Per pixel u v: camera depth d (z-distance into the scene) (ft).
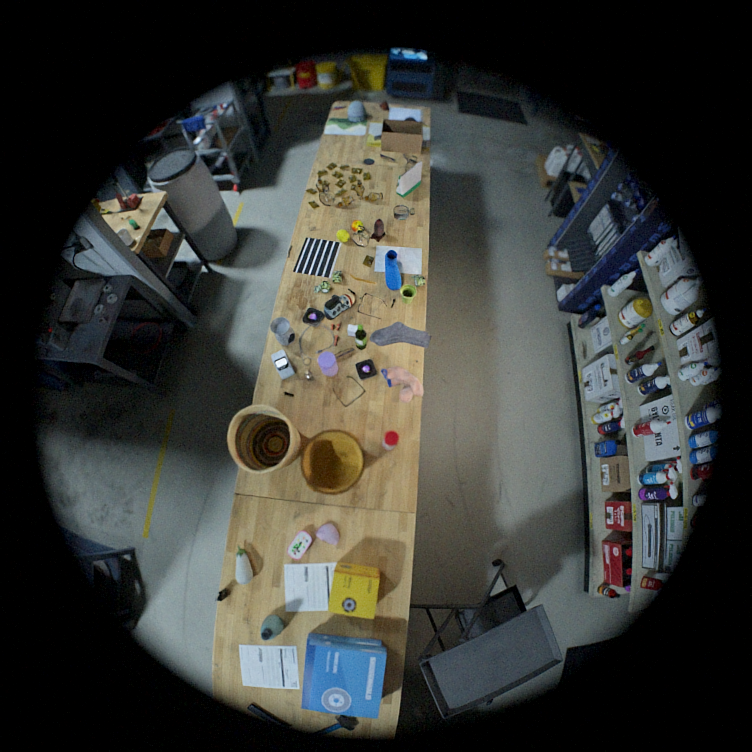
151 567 6.628
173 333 8.539
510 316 8.865
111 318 5.812
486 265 9.419
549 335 8.702
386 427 5.147
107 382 7.432
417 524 7.111
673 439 4.992
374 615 4.279
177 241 7.470
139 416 7.769
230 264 9.299
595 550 6.415
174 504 7.115
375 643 4.037
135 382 6.752
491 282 9.221
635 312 6.092
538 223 10.081
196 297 8.918
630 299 6.845
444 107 12.329
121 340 7.813
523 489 7.379
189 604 6.416
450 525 7.112
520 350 8.532
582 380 7.691
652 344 6.477
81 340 5.653
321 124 11.687
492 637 4.371
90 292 6.010
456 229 9.856
